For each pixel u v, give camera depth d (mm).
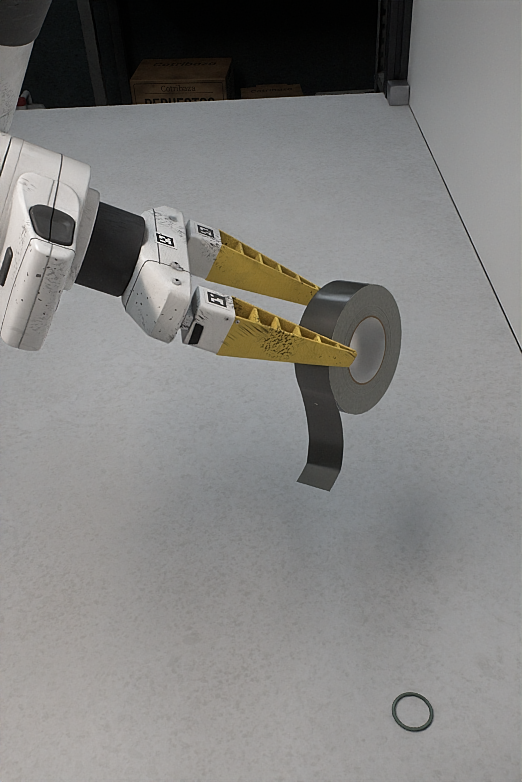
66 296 1006
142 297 455
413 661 584
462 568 648
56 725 558
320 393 535
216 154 1342
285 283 550
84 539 690
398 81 1484
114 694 574
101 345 918
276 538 681
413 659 586
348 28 3031
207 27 3022
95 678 585
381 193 1197
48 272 389
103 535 693
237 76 3140
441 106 1217
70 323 957
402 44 1453
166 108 1529
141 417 814
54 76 3132
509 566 648
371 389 565
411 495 713
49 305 401
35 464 767
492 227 968
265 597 634
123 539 688
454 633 601
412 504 705
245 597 635
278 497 719
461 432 776
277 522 695
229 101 1544
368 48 3078
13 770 534
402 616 615
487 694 562
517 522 683
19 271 397
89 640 610
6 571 666
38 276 390
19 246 400
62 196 423
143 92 2772
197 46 3066
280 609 625
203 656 595
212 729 550
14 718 563
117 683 581
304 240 1093
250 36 3045
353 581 643
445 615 614
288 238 1100
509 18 868
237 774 525
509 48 872
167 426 802
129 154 1359
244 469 749
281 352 485
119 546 682
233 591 640
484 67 973
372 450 761
